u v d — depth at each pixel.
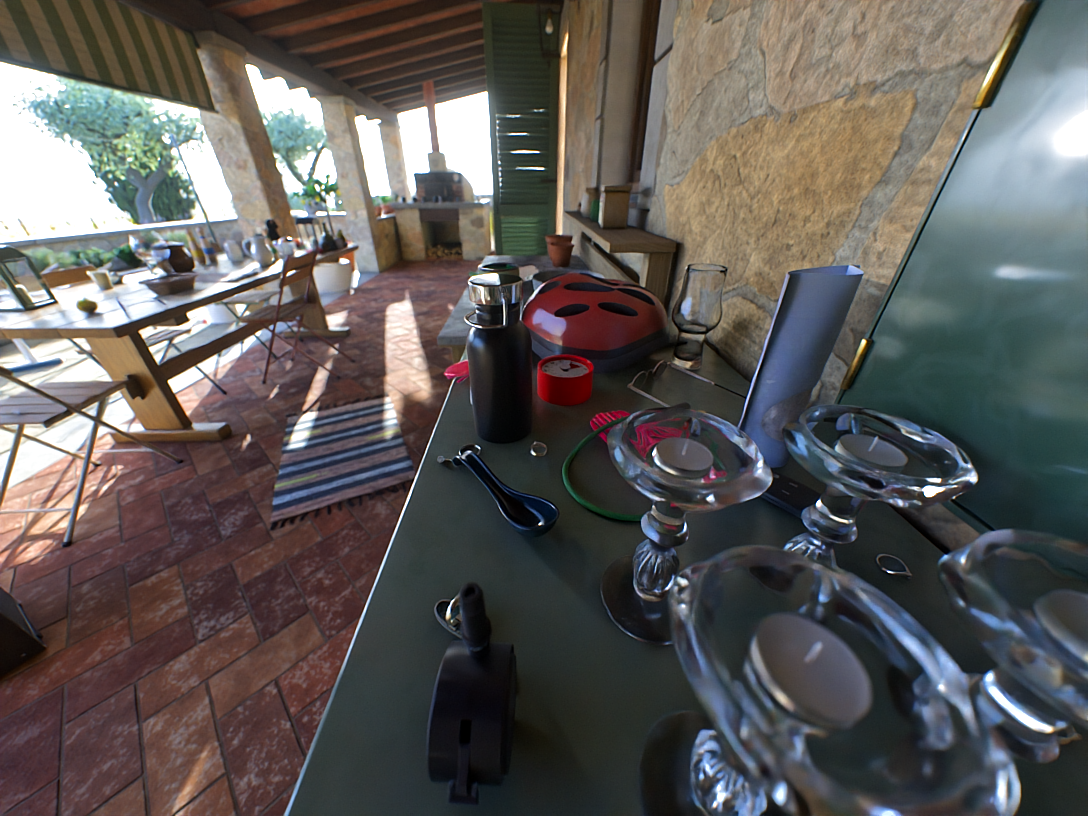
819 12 0.456
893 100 0.372
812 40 0.468
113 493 1.735
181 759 0.926
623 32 1.685
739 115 0.641
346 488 1.745
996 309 0.196
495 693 0.181
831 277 0.320
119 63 2.407
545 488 0.381
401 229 6.895
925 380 0.231
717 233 0.716
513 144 3.623
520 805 0.186
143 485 1.778
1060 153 0.172
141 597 1.291
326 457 1.946
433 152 6.512
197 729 0.976
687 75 0.830
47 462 1.932
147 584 1.333
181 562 1.411
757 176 0.590
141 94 2.533
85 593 1.306
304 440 2.080
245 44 3.375
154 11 2.614
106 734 0.969
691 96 0.813
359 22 3.824
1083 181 0.165
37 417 1.421
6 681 1.076
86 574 1.370
